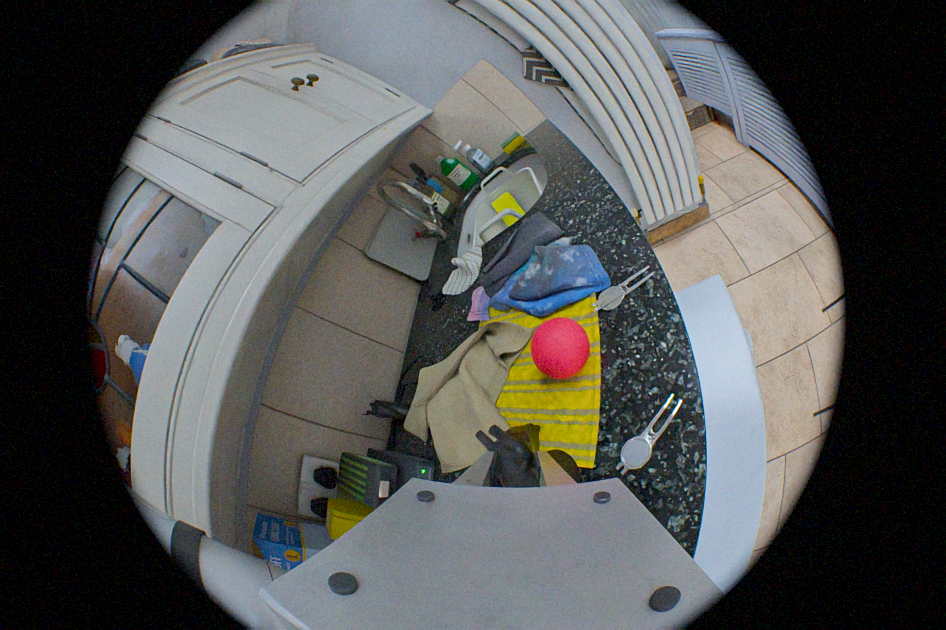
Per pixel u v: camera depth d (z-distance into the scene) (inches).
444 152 29.96
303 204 8.94
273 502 9.83
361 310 22.60
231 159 5.73
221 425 4.35
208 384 4.14
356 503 11.87
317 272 20.15
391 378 22.50
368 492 10.08
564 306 10.93
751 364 3.83
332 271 21.40
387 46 13.75
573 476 6.57
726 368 4.87
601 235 10.62
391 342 23.90
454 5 8.38
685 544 2.10
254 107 6.64
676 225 31.32
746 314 17.33
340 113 12.16
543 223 14.52
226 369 4.86
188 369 3.70
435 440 13.19
